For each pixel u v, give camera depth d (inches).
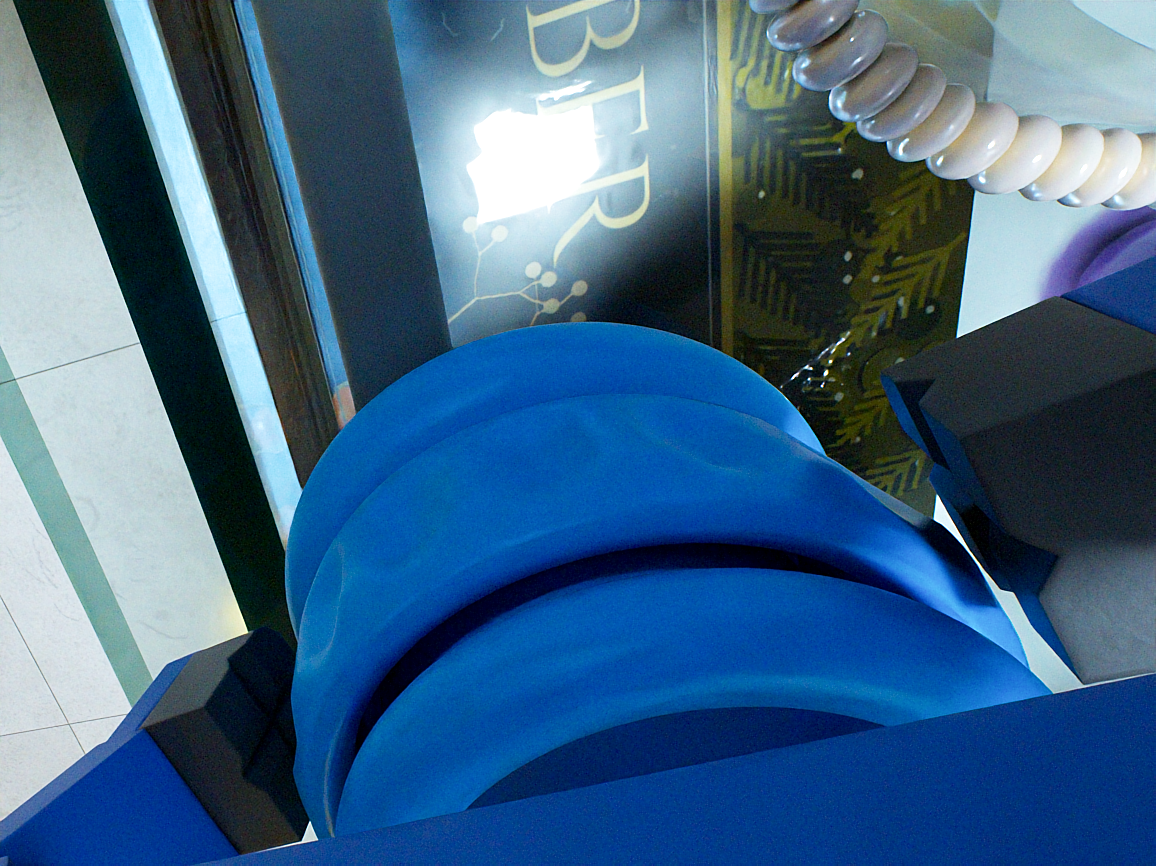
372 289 3.76
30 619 48.50
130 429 41.47
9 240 37.29
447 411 2.95
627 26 5.81
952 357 1.97
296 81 3.37
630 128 6.12
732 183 6.23
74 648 49.27
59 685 50.94
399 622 2.25
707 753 3.16
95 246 37.01
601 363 2.83
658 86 5.97
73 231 36.78
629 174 6.28
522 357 2.90
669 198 6.33
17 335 39.57
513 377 2.88
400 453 3.03
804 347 6.78
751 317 6.71
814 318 6.66
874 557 1.98
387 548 2.52
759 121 6.01
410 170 3.50
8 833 2.86
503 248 6.64
